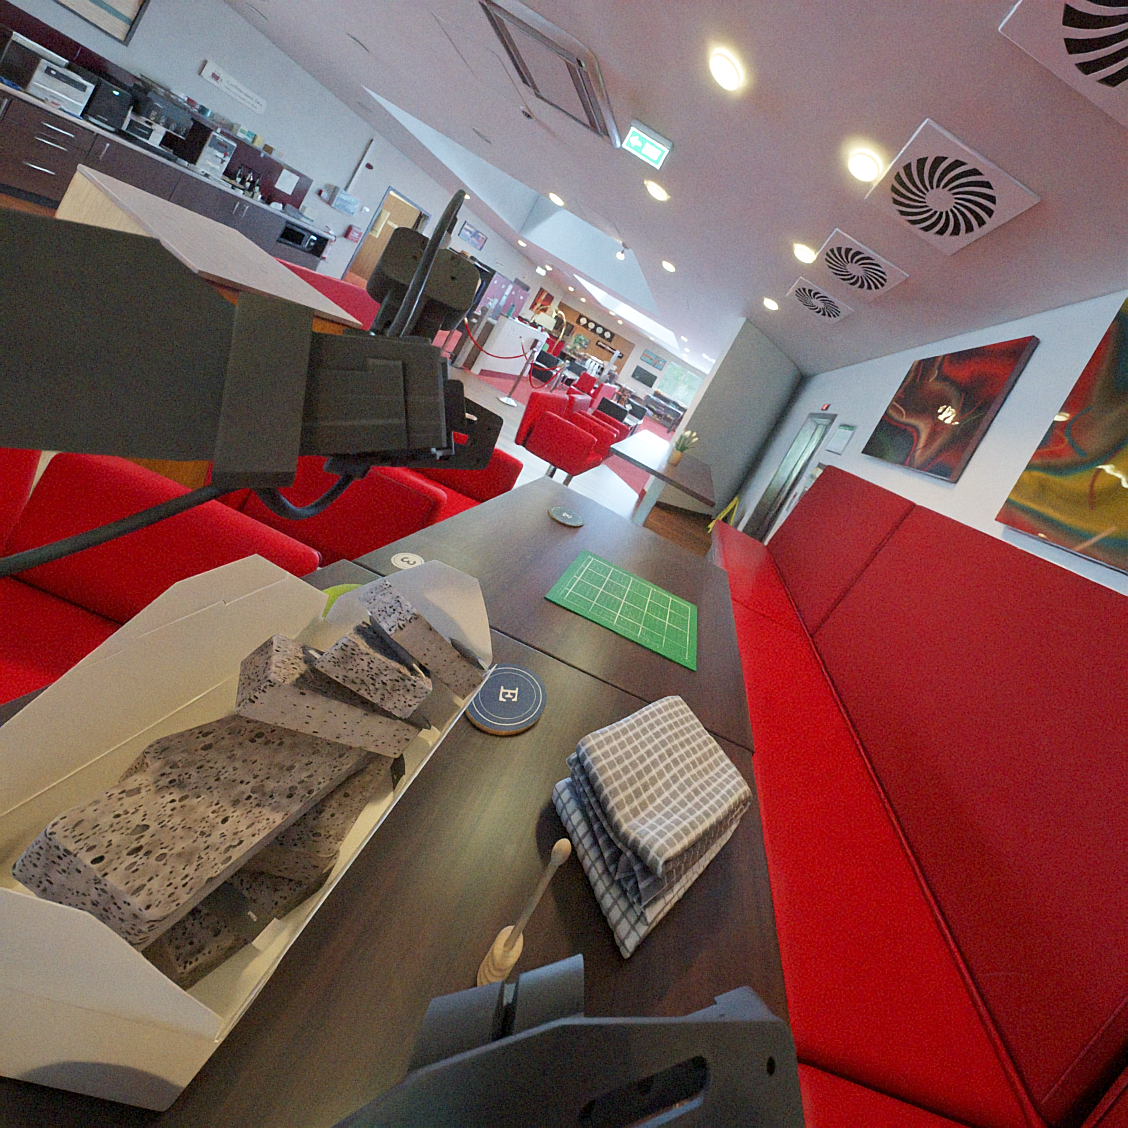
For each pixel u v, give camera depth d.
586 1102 0.087
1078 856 0.772
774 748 1.103
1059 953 0.718
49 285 0.097
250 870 0.241
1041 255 1.625
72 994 0.160
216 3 4.262
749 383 5.358
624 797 0.363
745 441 5.790
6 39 3.266
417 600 0.380
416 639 0.291
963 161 1.418
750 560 2.636
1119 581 1.085
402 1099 0.080
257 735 0.242
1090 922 0.711
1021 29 0.995
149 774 0.200
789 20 1.290
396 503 0.814
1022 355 1.845
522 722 0.434
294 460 0.122
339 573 0.491
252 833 0.206
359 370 0.144
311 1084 0.204
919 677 1.305
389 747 0.278
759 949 0.362
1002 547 1.363
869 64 1.284
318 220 6.223
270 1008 0.217
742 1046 0.099
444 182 7.384
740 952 0.352
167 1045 0.170
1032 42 1.007
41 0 3.415
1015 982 0.739
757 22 1.354
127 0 3.773
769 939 0.373
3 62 3.277
